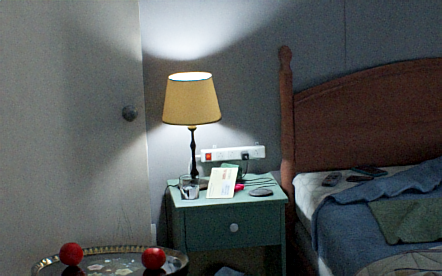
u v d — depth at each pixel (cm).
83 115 451.5
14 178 455.0
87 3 441.5
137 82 450.3
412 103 473.6
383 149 476.4
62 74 447.0
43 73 446.3
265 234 440.4
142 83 450.6
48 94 448.4
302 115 468.1
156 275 411.7
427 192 430.9
